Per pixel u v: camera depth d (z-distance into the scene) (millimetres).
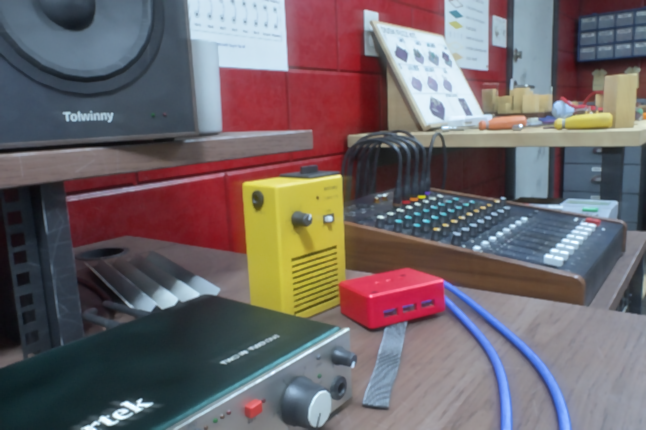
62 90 377
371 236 708
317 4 1250
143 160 433
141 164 432
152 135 427
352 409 323
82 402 246
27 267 389
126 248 763
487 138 1164
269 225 442
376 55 1467
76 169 388
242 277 602
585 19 3316
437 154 1764
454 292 496
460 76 1697
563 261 629
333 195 478
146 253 734
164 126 435
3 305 450
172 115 438
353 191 1429
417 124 1404
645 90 3325
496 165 2346
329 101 1314
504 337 414
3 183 349
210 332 320
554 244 695
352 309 456
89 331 464
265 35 1115
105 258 713
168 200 945
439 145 1230
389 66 1422
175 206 959
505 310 469
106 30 404
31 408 242
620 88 1080
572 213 857
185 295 532
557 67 3024
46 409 241
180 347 301
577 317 446
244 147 524
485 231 740
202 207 1010
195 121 452
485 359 379
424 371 366
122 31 409
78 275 641
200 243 1012
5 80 354
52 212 388
